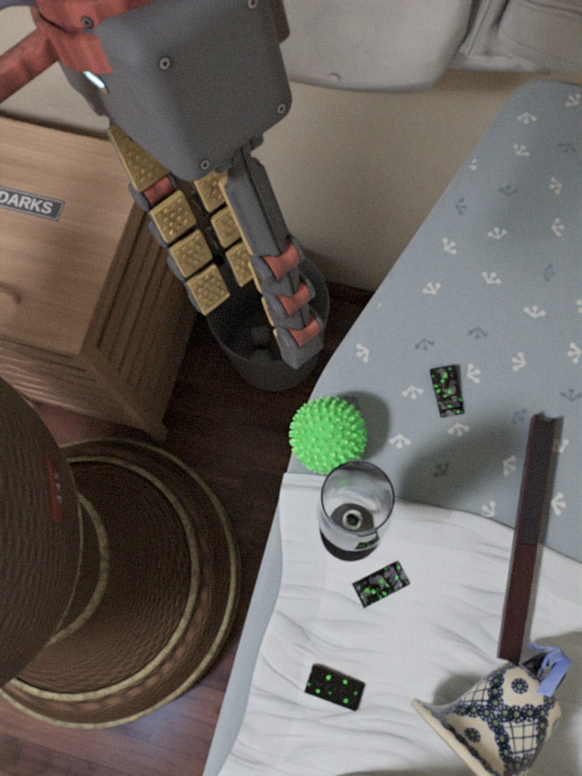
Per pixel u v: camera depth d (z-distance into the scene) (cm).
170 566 137.7
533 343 79.8
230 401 171.0
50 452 74.6
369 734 70.5
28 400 167.1
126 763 152.1
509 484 76.1
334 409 72.4
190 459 167.9
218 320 158.9
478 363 79.6
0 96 25.2
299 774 69.9
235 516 164.1
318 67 73.4
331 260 160.6
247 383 171.9
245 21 24.2
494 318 80.8
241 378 172.3
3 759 153.5
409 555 74.6
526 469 74.7
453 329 80.7
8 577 61.3
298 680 72.0
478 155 86.0
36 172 118.5
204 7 23.2
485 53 69.9
